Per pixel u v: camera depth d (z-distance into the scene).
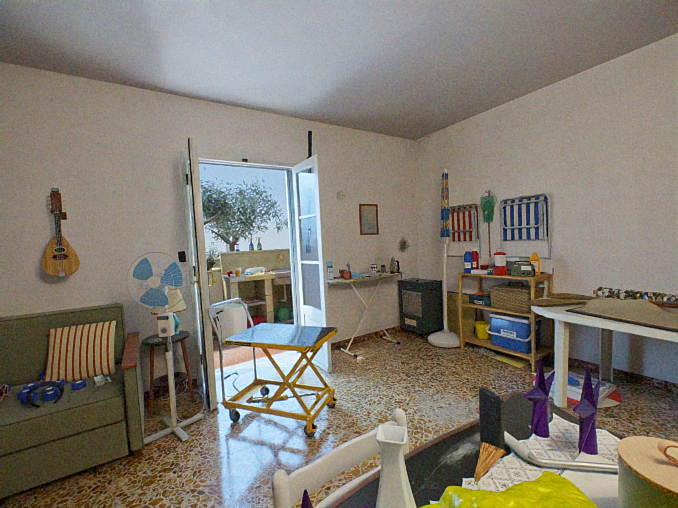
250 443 2.029
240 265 5.013
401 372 2.985
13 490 1.613
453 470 0.667
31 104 2.256
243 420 2.301
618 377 2.650
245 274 4.630
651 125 2.375
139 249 2.637
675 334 1.652
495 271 3.144
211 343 2.444
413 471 0.670
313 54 2.264
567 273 2.922
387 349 3.625
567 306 2.358
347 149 3.773
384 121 3.625
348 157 3.784
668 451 0.506
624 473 0.496
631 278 2.540
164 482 1.727
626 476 0.491
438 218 4.138
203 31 1.965
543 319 3.130
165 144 2.724
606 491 0.594
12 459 1.608
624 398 2.336
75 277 2.414
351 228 3.833
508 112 3.267
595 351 2.783
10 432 1.598
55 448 1.699
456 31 2.089
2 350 2.044
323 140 3.588
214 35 2.007
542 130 3.009
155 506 1.568
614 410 2.190
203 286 2.403
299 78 2.584
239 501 1.573
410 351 3.524
